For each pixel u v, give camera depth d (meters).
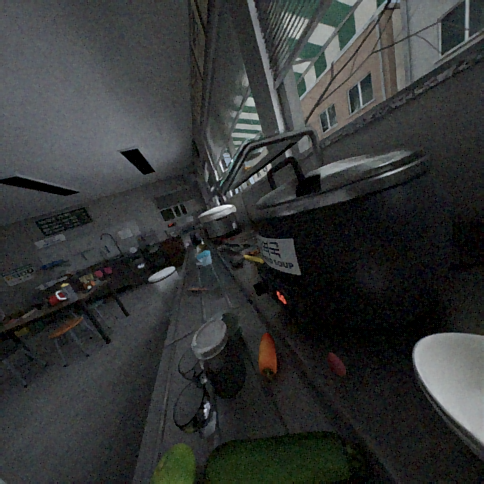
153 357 1.541
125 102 1.703
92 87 1.432
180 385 0.343
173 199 4.727
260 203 0.310
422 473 0.138
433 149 0.367
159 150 2.946
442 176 0.370
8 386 1.926
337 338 0.273
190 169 4.653
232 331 0.369
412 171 0.186
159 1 1.053
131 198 4.376
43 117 1.540
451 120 0.329
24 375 2.033
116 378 1.453
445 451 0.144
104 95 1.544
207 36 1.063
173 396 0.326
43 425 1.257
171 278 1.896
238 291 0.629
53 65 1.180
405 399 0.181
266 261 0.342
